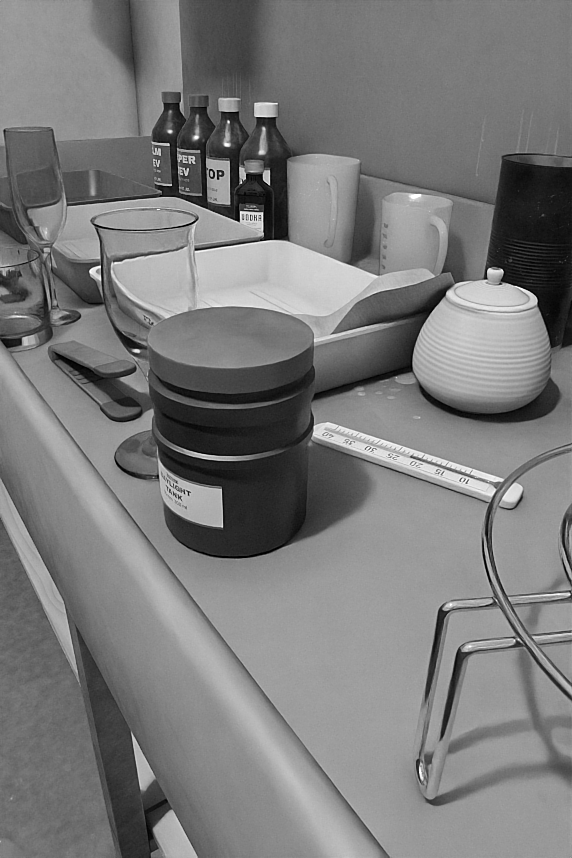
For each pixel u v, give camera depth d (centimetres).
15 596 151.6
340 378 65.4
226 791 21.8
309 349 40.1
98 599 31.6
